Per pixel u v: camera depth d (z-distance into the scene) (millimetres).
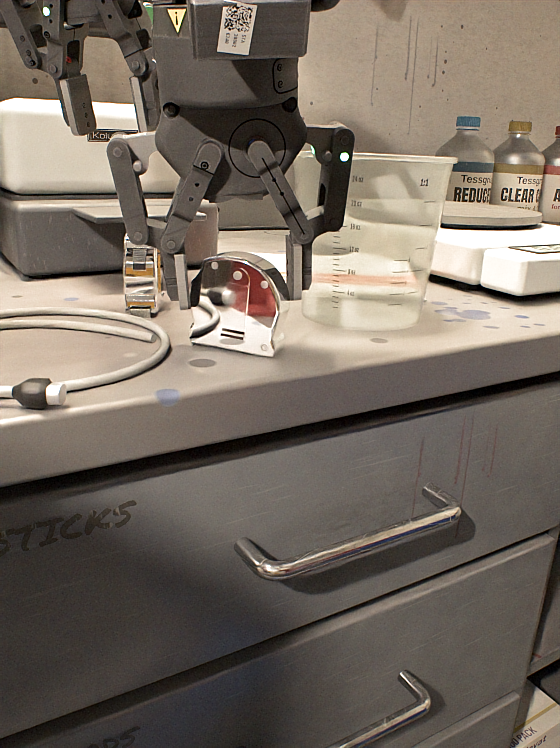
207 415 351
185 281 387
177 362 385
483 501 536
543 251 580
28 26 414
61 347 405
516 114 1281
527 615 634
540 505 583
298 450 415
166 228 368
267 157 349
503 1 1179
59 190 608
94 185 620
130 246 468
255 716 475
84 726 398
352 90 1077
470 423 495
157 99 416
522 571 603
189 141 346
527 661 665
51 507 341
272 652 465
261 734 485
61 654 372
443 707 607
